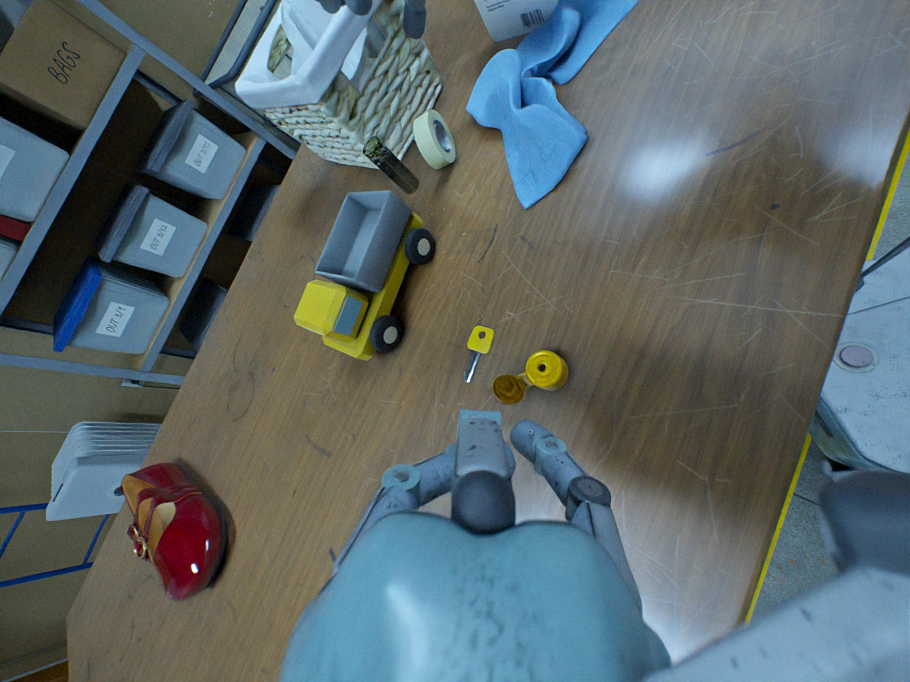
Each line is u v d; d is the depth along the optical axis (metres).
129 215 1.220
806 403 0.170
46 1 0.990
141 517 0.456
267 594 0.331
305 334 0.433
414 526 0.067
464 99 0.402
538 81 0.289
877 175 0.182
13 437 1.435
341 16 0.313
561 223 0.278
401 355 0.331
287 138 1.638
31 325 1.384
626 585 0.066
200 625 0.372
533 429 0.159
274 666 0.300
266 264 0.559
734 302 0.199
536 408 0.243
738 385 0.186
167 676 0.376
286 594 0.318
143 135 1.479
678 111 0.253
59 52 1.031
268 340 0.480
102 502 1.346
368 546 0.066
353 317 0.301
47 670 1.645
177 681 0.364
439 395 0.292
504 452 0.093
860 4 0.210
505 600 0.057
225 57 1.578
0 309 1.049
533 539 0.066
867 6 0.208
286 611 0.312
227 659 0.334
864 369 0.506
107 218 1.446
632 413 0.210
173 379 1.446
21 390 1.416
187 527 0.383
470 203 0.343
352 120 0.364
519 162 0.318
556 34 0.339
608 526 0.106
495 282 0.296
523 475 0.234
